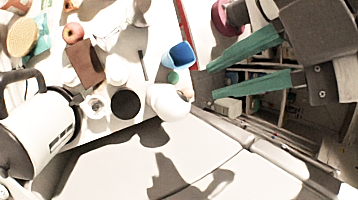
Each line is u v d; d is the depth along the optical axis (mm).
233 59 107
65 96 242
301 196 94
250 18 265
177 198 177
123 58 301
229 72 1532
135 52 310
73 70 225
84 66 240
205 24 371
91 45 234
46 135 138
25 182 90
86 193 198
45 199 157
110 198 188
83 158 330
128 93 278
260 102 1454
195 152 279
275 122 1240
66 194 187
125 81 299
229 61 113
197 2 335
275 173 157
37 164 102
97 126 316
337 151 343
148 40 315
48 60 209
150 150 323
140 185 217
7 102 133
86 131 305
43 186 176
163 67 355
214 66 134
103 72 281
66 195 184
